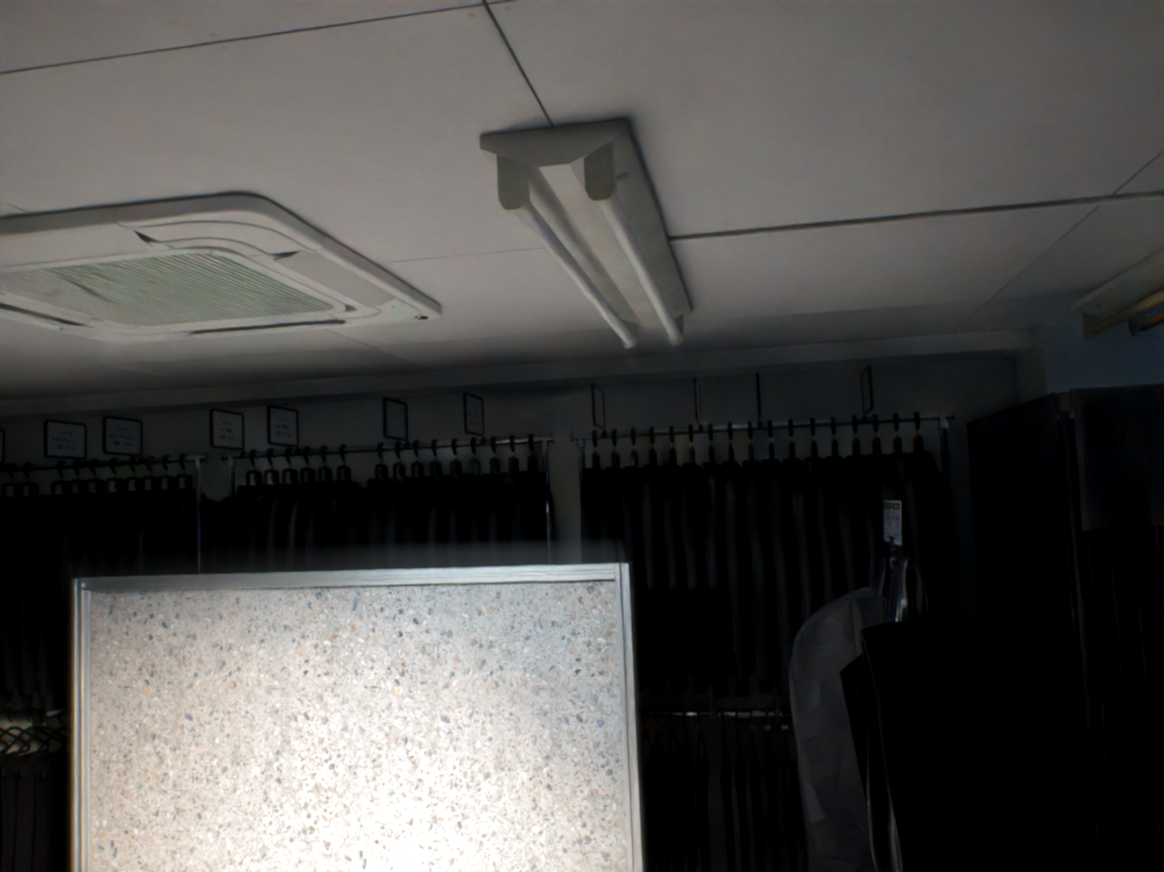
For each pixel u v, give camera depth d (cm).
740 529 303.6
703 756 344.4
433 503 325.1
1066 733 229.4
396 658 274.4
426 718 271.2
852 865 246.5
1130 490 217.3
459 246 194.5
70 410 392.6
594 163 134.2
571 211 155.9
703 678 302.0
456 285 228.0
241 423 368.2
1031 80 126.5
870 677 207.1
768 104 130.7
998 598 282.6
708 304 262.3
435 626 272.4
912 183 166.7
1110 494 217.3
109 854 290.6
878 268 228.6
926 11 107.2
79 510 356.5
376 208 168.1
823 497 297.9
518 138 135.9
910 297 264.3
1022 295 267.9
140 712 291.5
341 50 110.5
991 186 170.2
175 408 396.8
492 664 267.9
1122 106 136.5
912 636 217.6
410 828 270.0
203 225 163.1
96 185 151.0
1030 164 159.4
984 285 252.7
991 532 286.8
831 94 128.3
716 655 300.4
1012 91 129.8
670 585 302.7
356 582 274.5
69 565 349.1
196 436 406.1
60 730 375.3
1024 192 174.4
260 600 285.1
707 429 332.8
